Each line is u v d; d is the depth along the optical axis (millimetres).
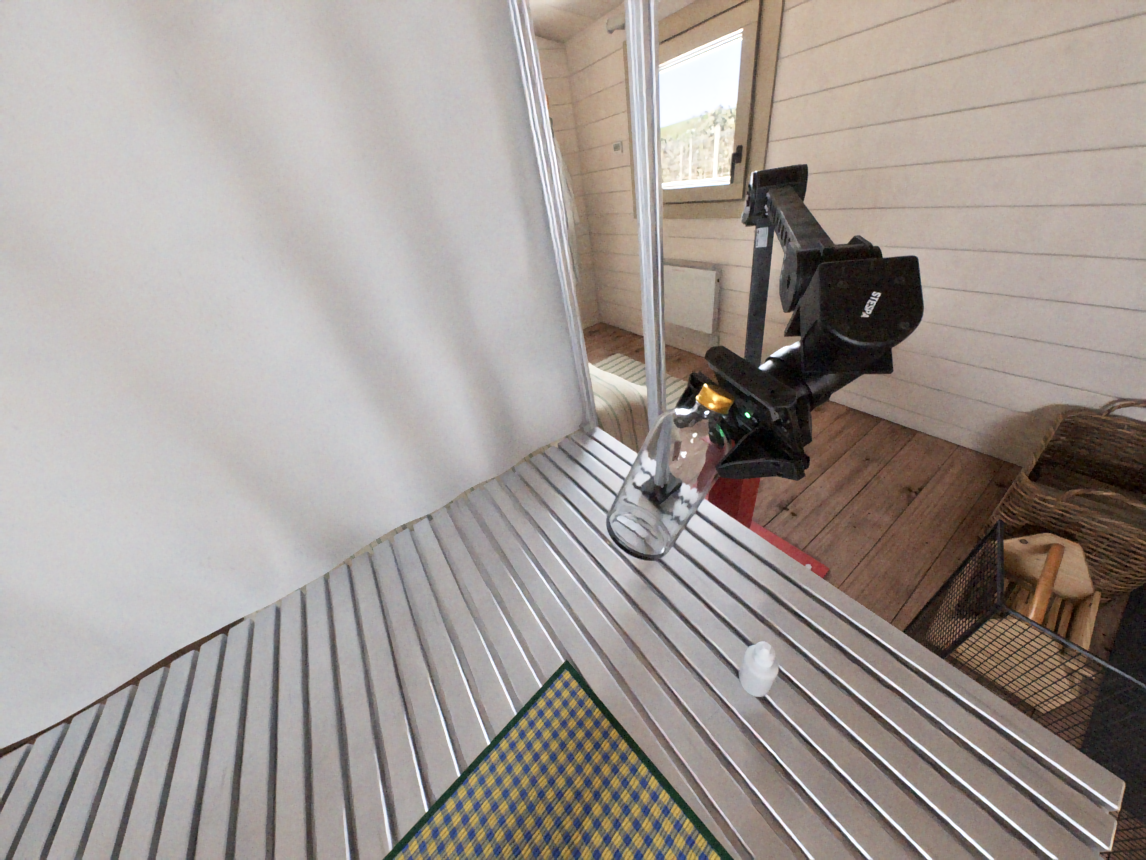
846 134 1425
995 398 1413
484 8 415
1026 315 1248
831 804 300
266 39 334
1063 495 951
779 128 1601
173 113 317
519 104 477
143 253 346
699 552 508
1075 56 962
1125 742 800
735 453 297
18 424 337
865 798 303
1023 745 312
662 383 484
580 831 309
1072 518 959
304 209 399
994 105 1110
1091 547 956
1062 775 296
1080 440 1233
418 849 314
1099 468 1223
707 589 464
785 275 365
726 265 2126
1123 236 1025
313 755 385
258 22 327
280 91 353
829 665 379
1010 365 1337
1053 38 976
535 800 329
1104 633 969
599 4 1932
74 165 304
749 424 340
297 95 360
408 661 450
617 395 1323
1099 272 1086
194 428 418
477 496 672
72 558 402
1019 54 1031
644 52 288
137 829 356
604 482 650
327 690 437
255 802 360
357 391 500
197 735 418
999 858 265
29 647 410
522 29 422
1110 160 989
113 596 440
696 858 287
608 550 534
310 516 539
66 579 408
